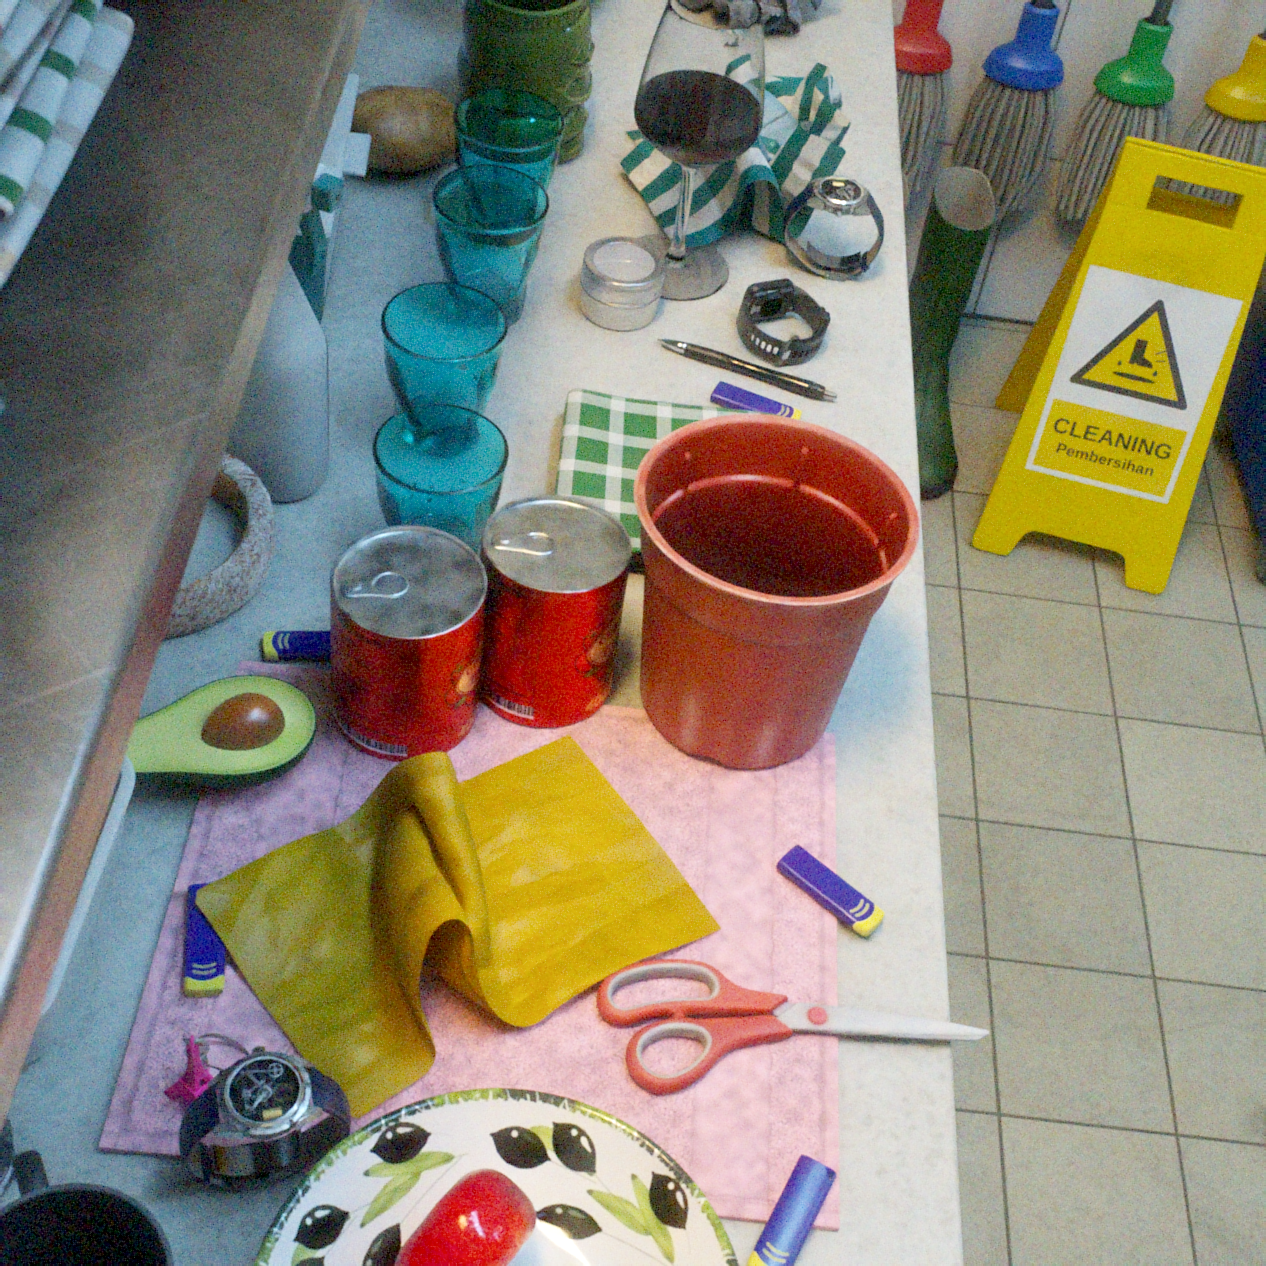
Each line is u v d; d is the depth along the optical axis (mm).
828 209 1403
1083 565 2609
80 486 483
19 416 498
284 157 593
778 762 1106
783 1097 963
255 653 1128
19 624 449
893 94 1662
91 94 589
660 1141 937
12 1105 913
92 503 479
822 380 1375
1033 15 2502
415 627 1009
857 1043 996
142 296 538
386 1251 873
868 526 1094
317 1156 893
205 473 513
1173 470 2485
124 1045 942
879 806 1108
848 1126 962
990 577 2570
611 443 1259
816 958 1023
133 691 459
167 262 550
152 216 564
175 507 484
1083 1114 2016
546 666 1073
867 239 1505
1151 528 2534
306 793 1056
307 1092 851
